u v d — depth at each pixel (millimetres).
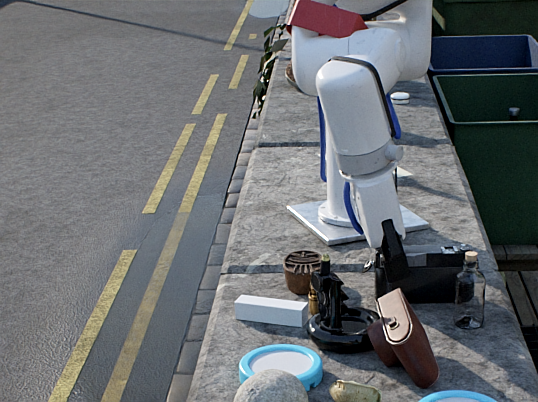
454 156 2074
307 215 1739
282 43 3107
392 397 1203
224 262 1613
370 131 1257
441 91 2954
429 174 1966
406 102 2467
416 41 1593
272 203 1841
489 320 1383
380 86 1239
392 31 1291
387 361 1247
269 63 3108
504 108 3165
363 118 1244
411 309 1283
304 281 1462
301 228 1722
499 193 2719
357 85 1218
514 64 3732
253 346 1332
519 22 3972
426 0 1567
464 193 1860
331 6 1303
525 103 3156
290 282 1474
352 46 1280
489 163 2685
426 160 2050
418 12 1579
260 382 1089
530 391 1206
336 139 1275
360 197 1305
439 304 1434
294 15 1315
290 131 2275
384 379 1243
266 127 2310
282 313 1378
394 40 1284
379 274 1418
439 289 1426
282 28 3466
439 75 3142
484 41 3703
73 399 3139
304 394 1102
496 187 2712
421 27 1586
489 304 1430
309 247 1644
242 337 1356
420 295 1430
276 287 1503
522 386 1217
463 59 3731
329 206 1716
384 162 1289
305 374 1218
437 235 1668
